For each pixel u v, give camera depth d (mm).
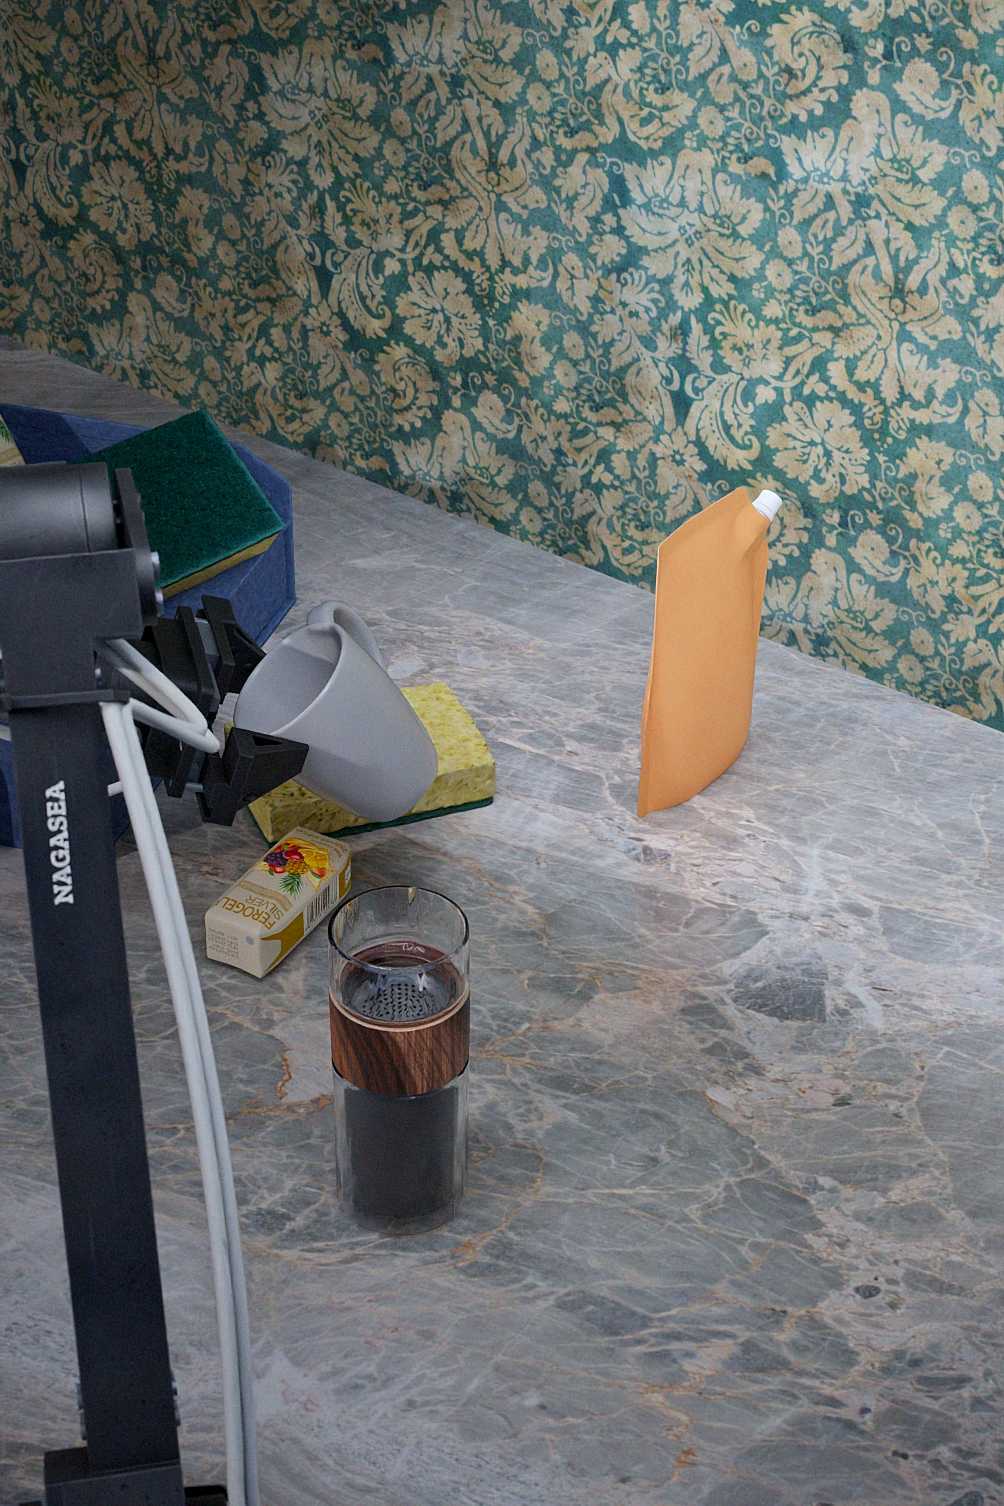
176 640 1502
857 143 1657
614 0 1722
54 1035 950
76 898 951
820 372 1754
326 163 1945
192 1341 1340
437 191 1890
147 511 1772
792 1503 1261
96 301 2174
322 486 2061
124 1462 956
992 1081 1507
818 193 1691
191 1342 1340
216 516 1796
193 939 1603
